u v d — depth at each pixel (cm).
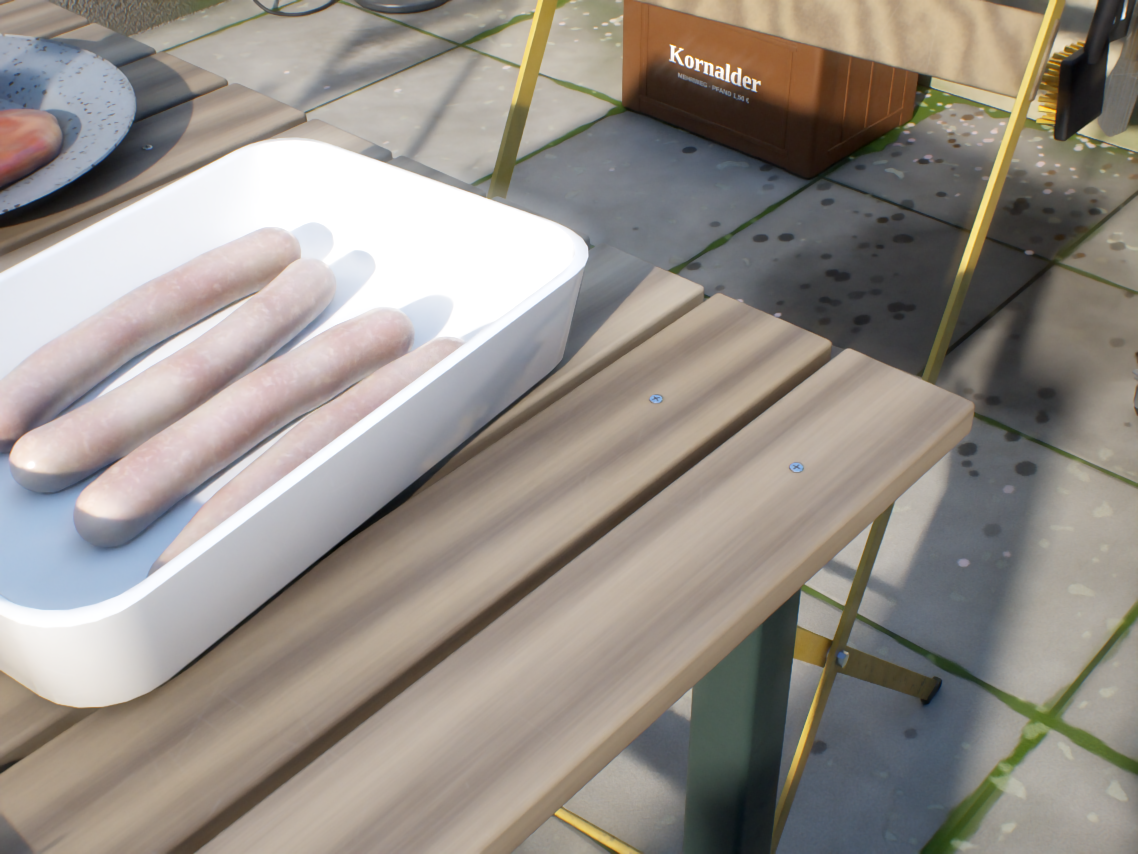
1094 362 196.4
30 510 58.4
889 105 245.3
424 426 58.4
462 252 69.8
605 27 286.3
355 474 55.6
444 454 61.0
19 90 88.3
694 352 68.1
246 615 53.8
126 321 65.0
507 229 67.7
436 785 48.4
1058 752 144.3
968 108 257.2
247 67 272.6
